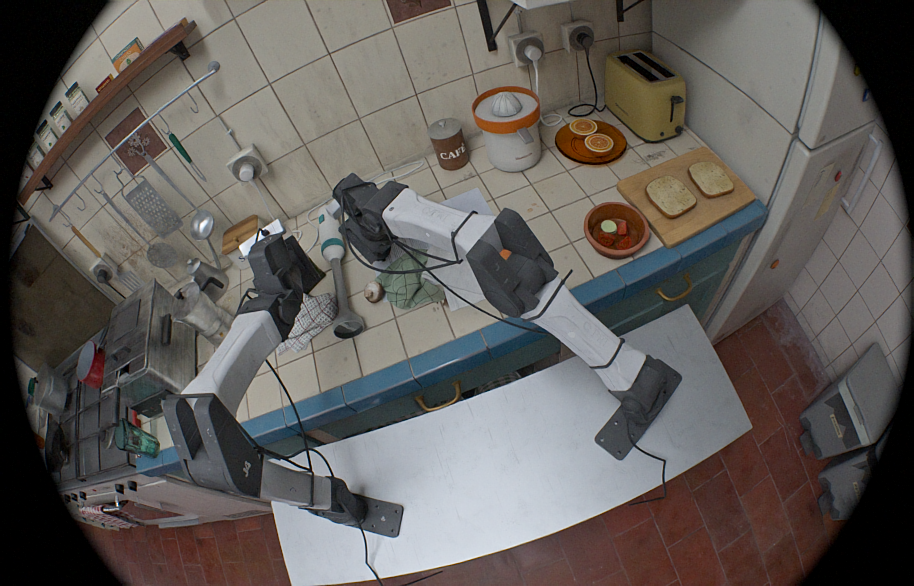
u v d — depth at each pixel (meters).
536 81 0.965
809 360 1.323
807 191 0.726
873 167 0.680
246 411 0.824
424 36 0.843
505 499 0.665
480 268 0.530
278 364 0.872
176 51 0.587
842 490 0.843
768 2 0.473
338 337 0.849
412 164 1.117
